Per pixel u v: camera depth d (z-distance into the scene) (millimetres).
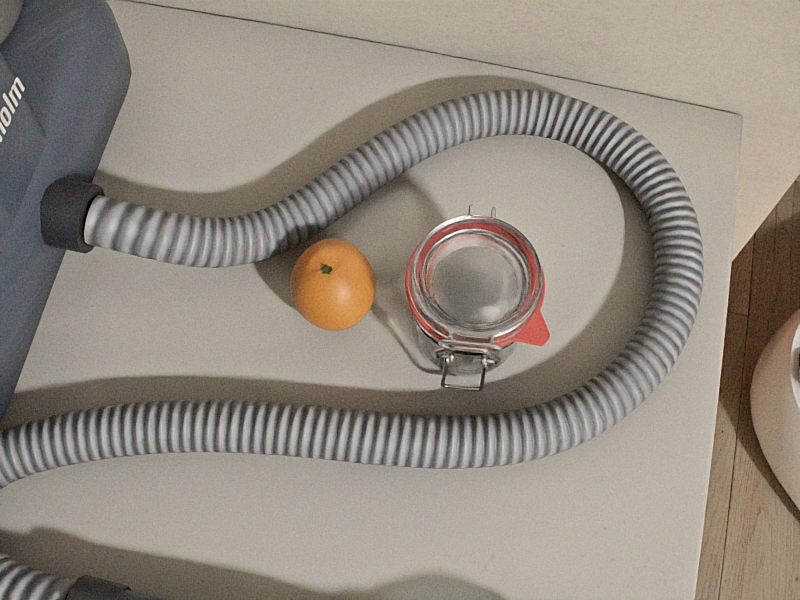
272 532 523
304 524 525
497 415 524
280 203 566
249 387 553
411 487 532
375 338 564
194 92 626
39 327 566
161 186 601
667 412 548
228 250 546
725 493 1433
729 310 1542
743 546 1404
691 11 548
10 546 519
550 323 568
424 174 604
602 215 594
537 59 624
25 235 516
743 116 627
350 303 528
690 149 612
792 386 1284
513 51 622
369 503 529
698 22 555
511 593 511
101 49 560
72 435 513
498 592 512
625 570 516
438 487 533
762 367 1383
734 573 1389
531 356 560
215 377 555
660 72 606
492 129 594
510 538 522
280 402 530
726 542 1406
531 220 592
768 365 1357
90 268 580
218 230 545
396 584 513
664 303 544
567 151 611
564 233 589
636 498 530
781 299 1549
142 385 553
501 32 607
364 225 591
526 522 525
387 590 512
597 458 538
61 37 546
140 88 628
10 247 506
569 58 615
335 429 515
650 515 527
